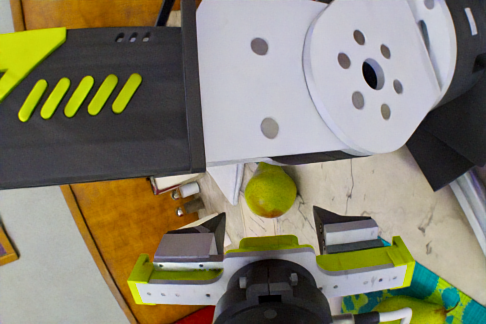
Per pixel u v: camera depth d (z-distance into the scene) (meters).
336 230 0.215
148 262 0.224
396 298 0.317
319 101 0.099
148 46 0.079
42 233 0.823
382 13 0.117
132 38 0.080
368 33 0.111
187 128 0.081
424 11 0.127
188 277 0.200
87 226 0.880
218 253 0.239
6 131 0.062
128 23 0.754
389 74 0.113
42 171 0.065
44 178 0.066
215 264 0.200
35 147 0.065
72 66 0.070
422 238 0.302
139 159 0.076
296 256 0.182
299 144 0.099
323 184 0.430
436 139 0.230
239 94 0.092
